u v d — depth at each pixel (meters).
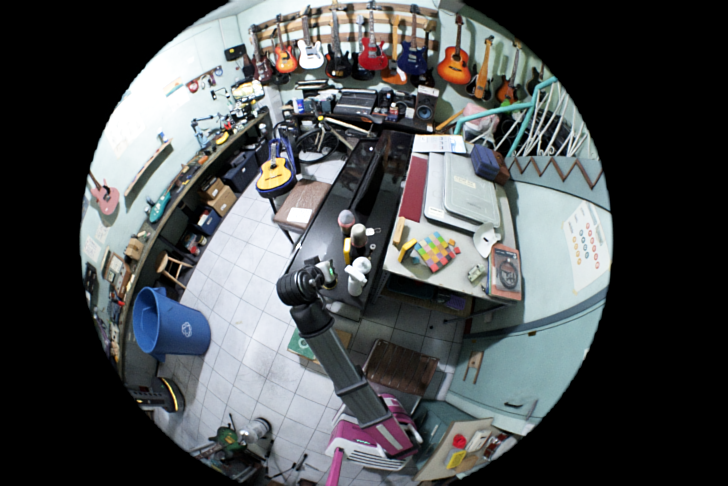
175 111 1.239
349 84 1.987
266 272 1.864
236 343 1.493
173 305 1.166
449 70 1.219
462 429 0.483
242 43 1.411
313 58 1.503
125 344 0.697
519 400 0.384
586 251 0.320
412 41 1.026
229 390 1.226
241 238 2.090
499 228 0.855
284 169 1.771
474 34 0.689
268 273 1.858
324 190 1.699
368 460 0.504
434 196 0.977
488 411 0.555
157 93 0.801
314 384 1.318
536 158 0.792
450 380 1.227
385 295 1.279
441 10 0.567
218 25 0.737
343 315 1.438
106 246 0.782
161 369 1.174
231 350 1.453
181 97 1.196
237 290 1.772
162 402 0.682
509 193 1.251
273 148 1.992
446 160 1.079
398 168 1.178
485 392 0.714
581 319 0.246
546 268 0.653
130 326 0.862
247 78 1.856
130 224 1.159
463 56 0.982
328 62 1.650
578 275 0.359
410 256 0.858
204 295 1.741
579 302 0.302
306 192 1.701
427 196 0.979
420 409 0.979
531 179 0.884
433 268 0.801
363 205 1.034
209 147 1.895
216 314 1.636
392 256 0.863
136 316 0.870
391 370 1.144
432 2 0.498
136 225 1.259
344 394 0.363
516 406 0.355
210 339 1.493
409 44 1.080
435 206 0.943
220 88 1.692
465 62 1.036
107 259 0.802
